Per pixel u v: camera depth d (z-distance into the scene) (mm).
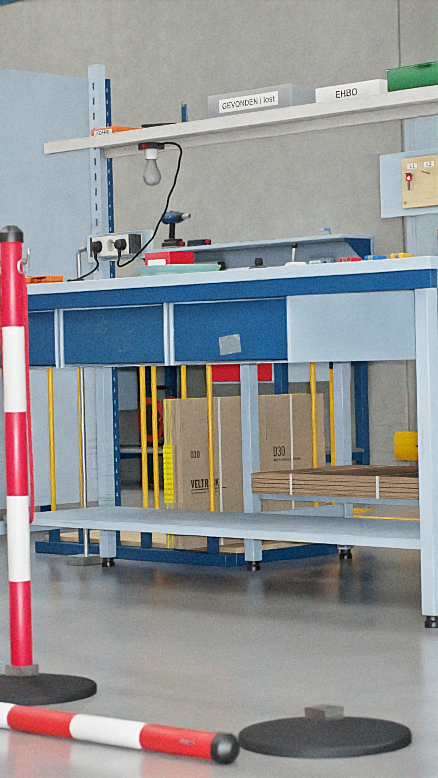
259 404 6748
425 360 4874
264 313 5204
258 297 5183
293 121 6015
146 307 5522
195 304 5385
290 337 5139
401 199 5659
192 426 6526
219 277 5270
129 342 5575
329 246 10192
